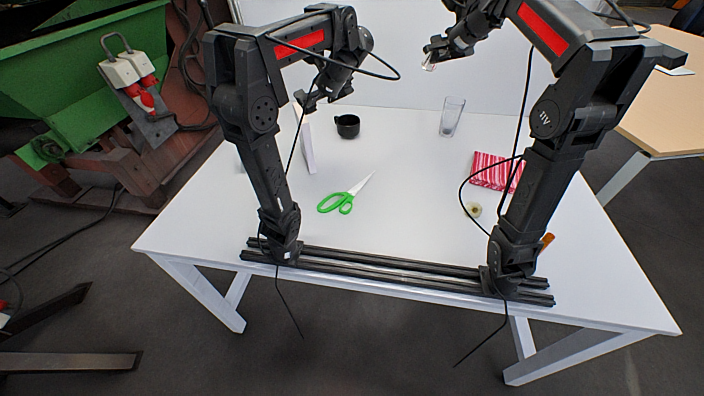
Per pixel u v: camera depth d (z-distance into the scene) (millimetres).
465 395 1050
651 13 4930
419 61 1011
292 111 1160
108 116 1335
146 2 1433
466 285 576
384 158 919
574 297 573
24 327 1097
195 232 715
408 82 1075
